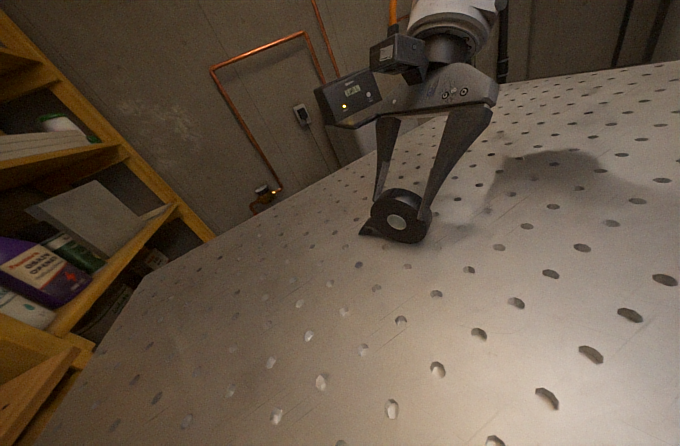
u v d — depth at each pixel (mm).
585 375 149
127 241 832
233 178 1300
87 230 720
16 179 719
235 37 1055
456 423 153
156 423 231
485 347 182
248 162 1297
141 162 1044
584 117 405
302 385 209
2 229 765
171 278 486
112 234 791
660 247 194
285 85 1215
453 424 153
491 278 226
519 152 390
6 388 360
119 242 801
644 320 160
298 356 234
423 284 249
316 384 207
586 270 200
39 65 805
